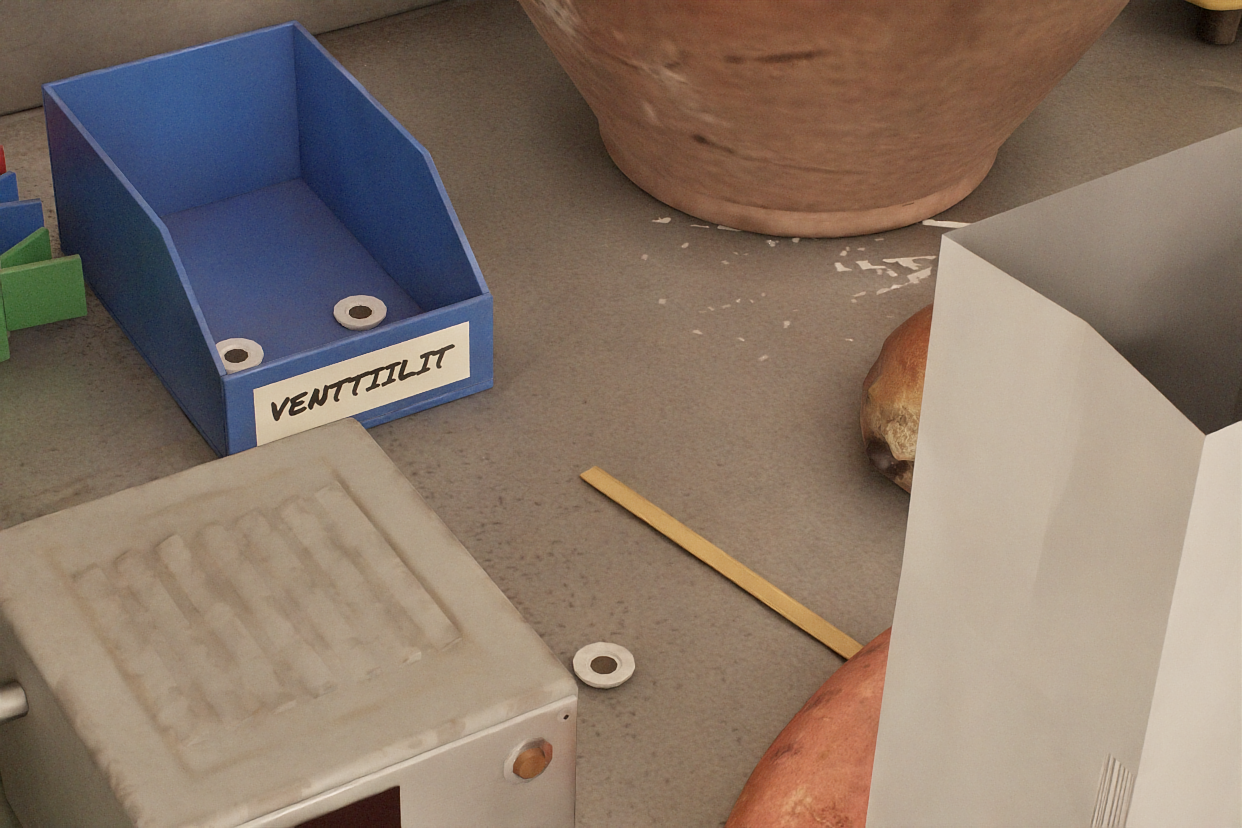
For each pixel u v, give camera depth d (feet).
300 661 2.271
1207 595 1.642
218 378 2.990
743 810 2.399
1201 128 3.731
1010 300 1.683
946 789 1.925
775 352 3.279
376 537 2.398
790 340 3.300
